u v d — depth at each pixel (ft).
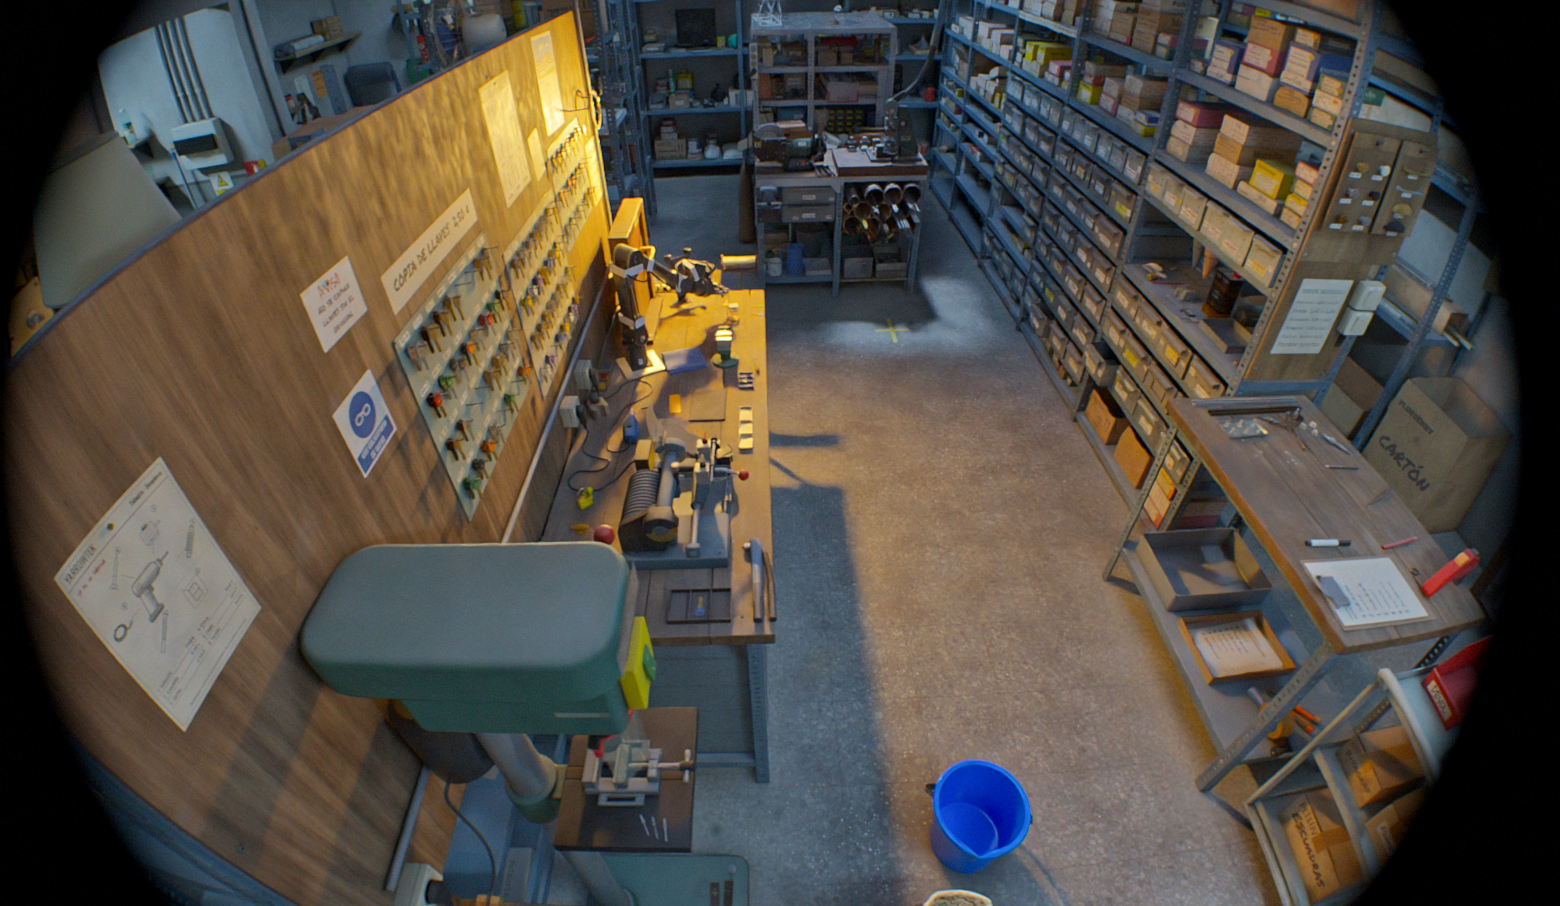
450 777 3.377
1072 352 11.109
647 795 3.685
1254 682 6.658
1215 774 6.199
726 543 5.430
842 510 9.920
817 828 6.458
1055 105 11.301
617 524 5.817
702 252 17.395
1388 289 9.670
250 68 10.692
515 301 5.253
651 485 5.502
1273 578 8.579
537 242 5.795
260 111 11.125
